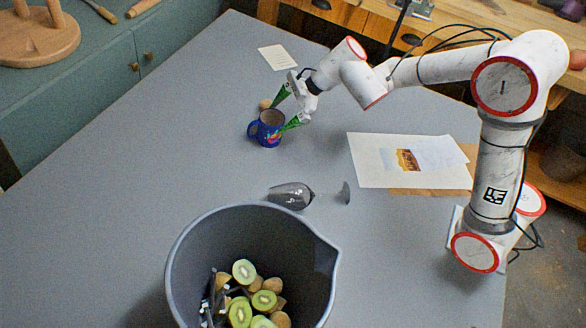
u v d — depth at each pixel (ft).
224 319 2.833
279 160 4.141
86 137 3.947
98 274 3.129
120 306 3.006
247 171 3.987
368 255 3.601
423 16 5.040
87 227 3.359
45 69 4.037
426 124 4.853
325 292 2.465
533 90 2.258
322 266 2.638
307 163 4.173
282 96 4.033
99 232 3.348
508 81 2.333
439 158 4.502
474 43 5.275
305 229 2.664
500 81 2.366
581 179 7.139
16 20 4.263
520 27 5.344
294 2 6.217
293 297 3.026
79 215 3.416
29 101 3.765
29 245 3.189
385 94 3.450
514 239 3.146
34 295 2.962
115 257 3.235
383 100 5.015
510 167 2.678
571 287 6.467
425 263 3.639
